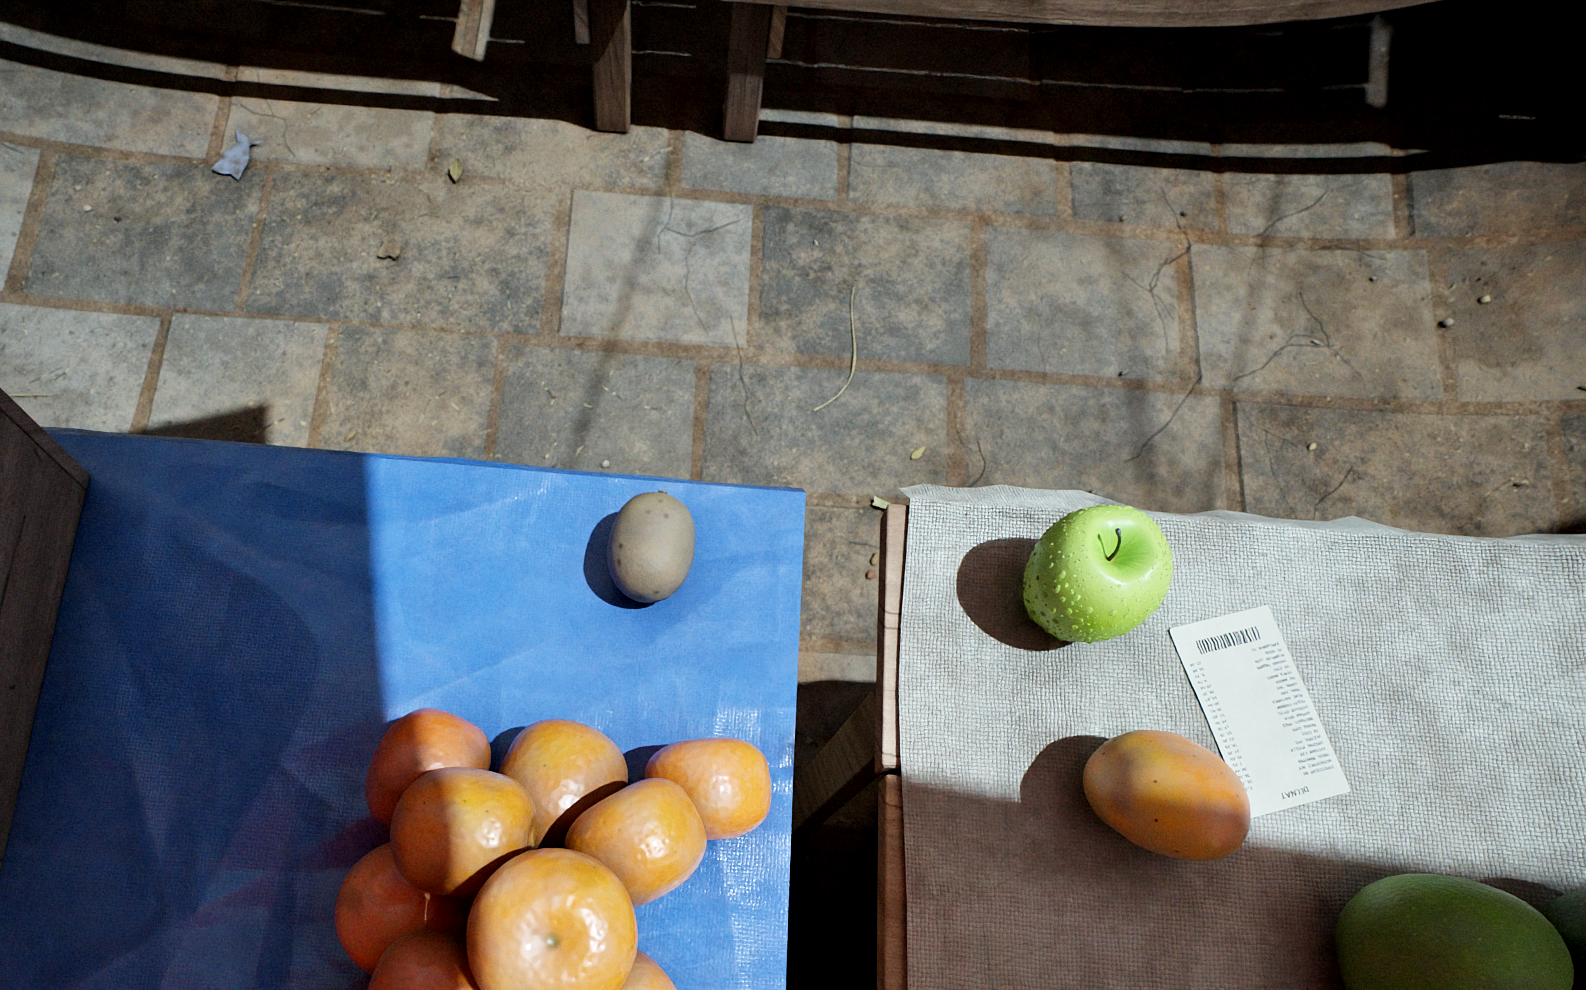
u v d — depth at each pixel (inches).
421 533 25.11
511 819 18.67
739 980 22.25
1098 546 21.95
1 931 22.18
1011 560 25.27
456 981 17.86
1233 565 25.34
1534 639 24.97
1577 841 23.57
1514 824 23.66
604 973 16.91
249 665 24.04
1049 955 22.58
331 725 23.66
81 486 25.03
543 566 24.95
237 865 22.71
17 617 22.68
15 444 22.31
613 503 25.48
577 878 17.05
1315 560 25.44
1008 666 24.45
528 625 24.50
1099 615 22.08
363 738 23.58
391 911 19.96
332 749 23.49
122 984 21.93
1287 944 22.75
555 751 20.83
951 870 22.96
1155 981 22.45
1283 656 24.67
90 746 23.39
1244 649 24.69
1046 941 22.66
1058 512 25.64
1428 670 24.69
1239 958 22.64
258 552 24.86
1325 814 23.61
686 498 25.56
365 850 22.86
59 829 22.84
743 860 22.98
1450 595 25.25
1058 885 23.02
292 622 24.37
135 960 22.08
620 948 17.06
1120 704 24.23
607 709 23.94
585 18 58.77
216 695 23.80
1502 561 25.56
